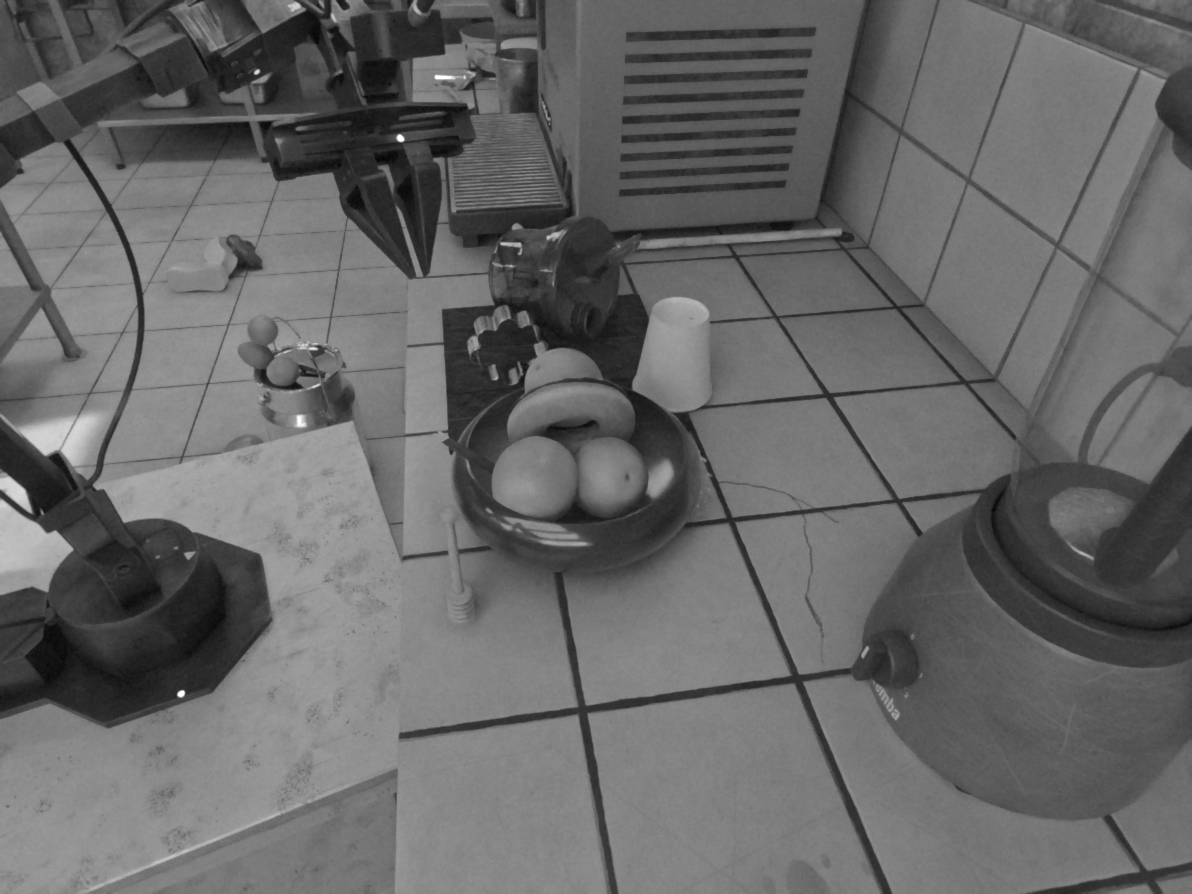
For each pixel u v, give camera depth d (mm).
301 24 529
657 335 691
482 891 414
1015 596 392
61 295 2611
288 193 3276
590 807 449
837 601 564
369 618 736
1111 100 608
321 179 3394
